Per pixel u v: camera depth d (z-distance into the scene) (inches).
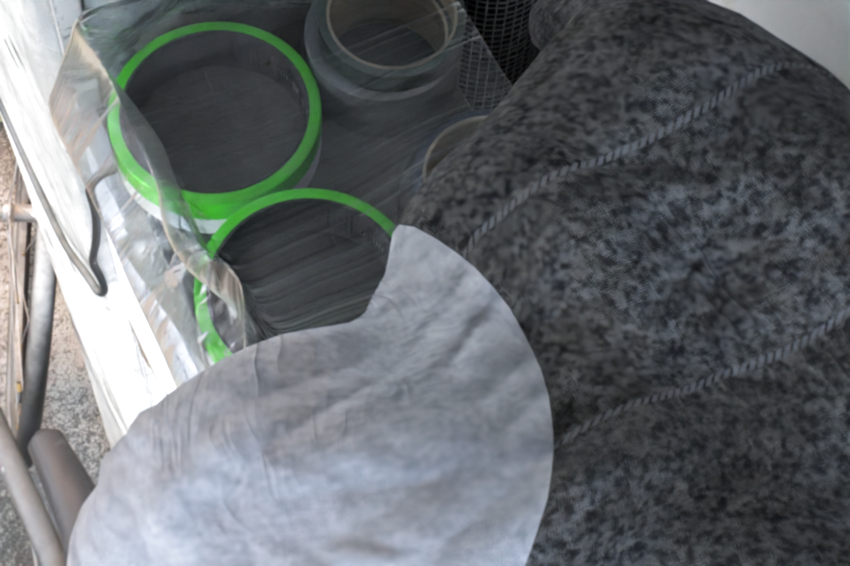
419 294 26.58
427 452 23.47
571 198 25.87
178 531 24.32
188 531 24.22
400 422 23.88
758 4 36.04
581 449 23.46
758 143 26.12
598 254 25.34
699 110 26.48
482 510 22.92
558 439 23.73
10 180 105.42
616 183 26.06
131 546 25.44
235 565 23.65
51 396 98.03
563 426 23.90
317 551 23.04
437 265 26.73
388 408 24.05
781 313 24.77
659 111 26.55
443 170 27.76
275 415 24.22
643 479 23.09
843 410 23.80
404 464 23.42
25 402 79.37
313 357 25.20
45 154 52.35
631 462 23.24
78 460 67.99
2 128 107.37
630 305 24.98
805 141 26.07
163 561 24.68
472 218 26.62
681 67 27.00
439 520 22.82
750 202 25.66
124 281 50.21
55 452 67.81
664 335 24.78
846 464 23.38
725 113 26.48
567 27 28.65
